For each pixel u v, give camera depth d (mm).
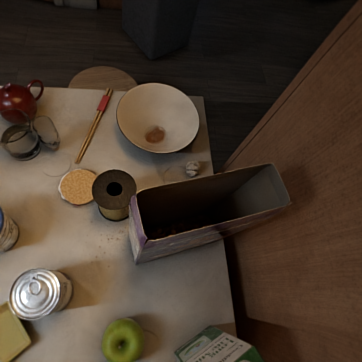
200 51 1835
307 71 363
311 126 357
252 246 529
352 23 291
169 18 1486
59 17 1736
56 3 1759
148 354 459
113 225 537
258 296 505
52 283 385
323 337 331
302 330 371
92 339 453
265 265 480
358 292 280
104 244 519
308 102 362
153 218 458
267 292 472
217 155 1524
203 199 429
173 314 492
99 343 453
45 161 565
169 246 327
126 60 1683
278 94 1806
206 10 2036
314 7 2343
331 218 321
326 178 330
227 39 1938
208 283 525
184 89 1674
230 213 473
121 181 471
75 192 536
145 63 1701
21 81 1486
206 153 645
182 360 405
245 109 1699
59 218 524
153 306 492
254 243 521
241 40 1963
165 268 522
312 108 354
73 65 1594
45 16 1718
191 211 501
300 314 377
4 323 435
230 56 1870
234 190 429
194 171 582
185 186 324
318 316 340
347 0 2450
